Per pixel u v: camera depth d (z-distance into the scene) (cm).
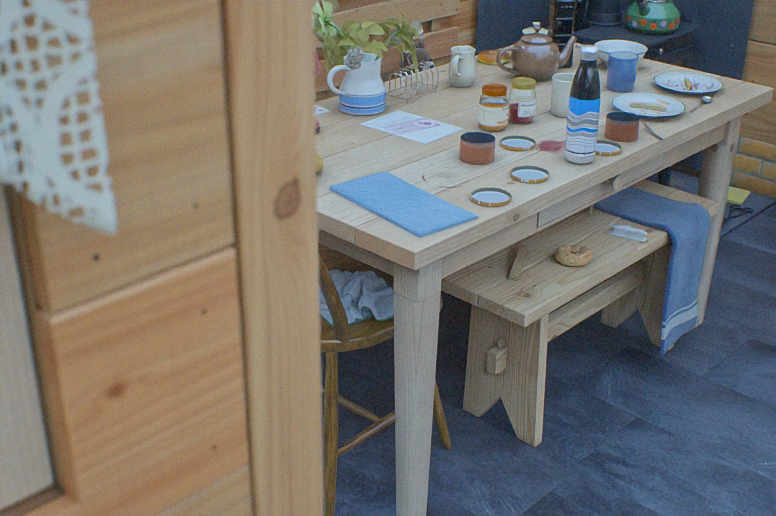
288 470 80.5
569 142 232.2
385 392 284.6
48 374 63.6
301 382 78.3
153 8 59.3
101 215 57.7
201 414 72.3
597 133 253.1
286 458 79.9
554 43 289.8
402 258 195.3
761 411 278.0
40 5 51.6
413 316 209.2
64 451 65.8
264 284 72.1
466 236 202.9
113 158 60.6
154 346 67.2
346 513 239.4
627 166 241.5
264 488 79.1
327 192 217.7
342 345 223.2
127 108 60.2
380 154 238.3
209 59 63.3
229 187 67.8
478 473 253.2
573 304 278.9
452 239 199.8
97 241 61.6
